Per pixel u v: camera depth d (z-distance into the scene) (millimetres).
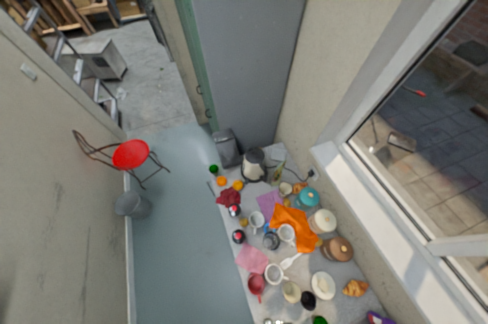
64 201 1210
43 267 957
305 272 885
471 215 1858
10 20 1257
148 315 1498
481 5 2392
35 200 1030
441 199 1952
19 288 833
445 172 2114
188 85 1976
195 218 1898
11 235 869
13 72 1159
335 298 830
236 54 733
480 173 2098
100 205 1533
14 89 1127
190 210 1943
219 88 842
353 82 601
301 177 1148
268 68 850
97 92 2144
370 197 801
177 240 1791
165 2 1345
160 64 3366
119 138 2243
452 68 2838
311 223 935
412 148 1859
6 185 917
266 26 684
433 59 3019
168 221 1888
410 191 2004
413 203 797
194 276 1633
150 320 1482
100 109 2031
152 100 2859
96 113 1925
